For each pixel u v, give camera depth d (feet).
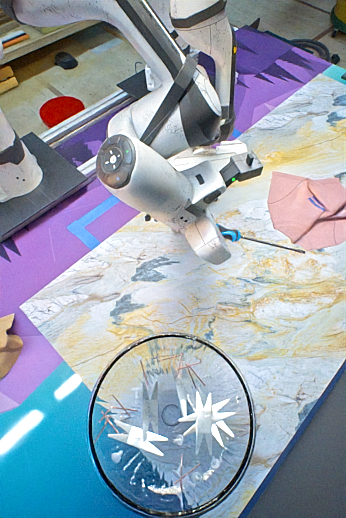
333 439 1.651
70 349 2.314
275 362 2.291
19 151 2.593
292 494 1.591
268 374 2.249
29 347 2.323
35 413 2.109
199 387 1.826
